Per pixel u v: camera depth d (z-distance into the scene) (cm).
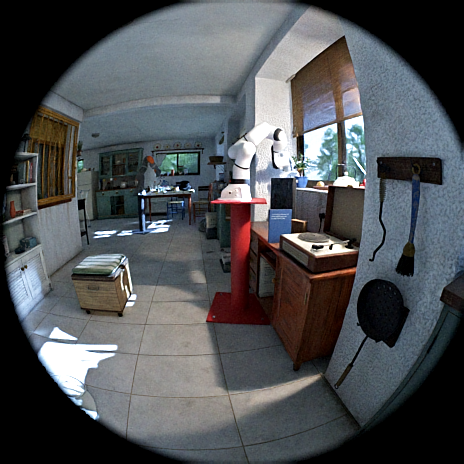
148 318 144.4
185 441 51.9
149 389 79.9
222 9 86.2
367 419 49.3
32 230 136.6
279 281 116.7
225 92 272.6
